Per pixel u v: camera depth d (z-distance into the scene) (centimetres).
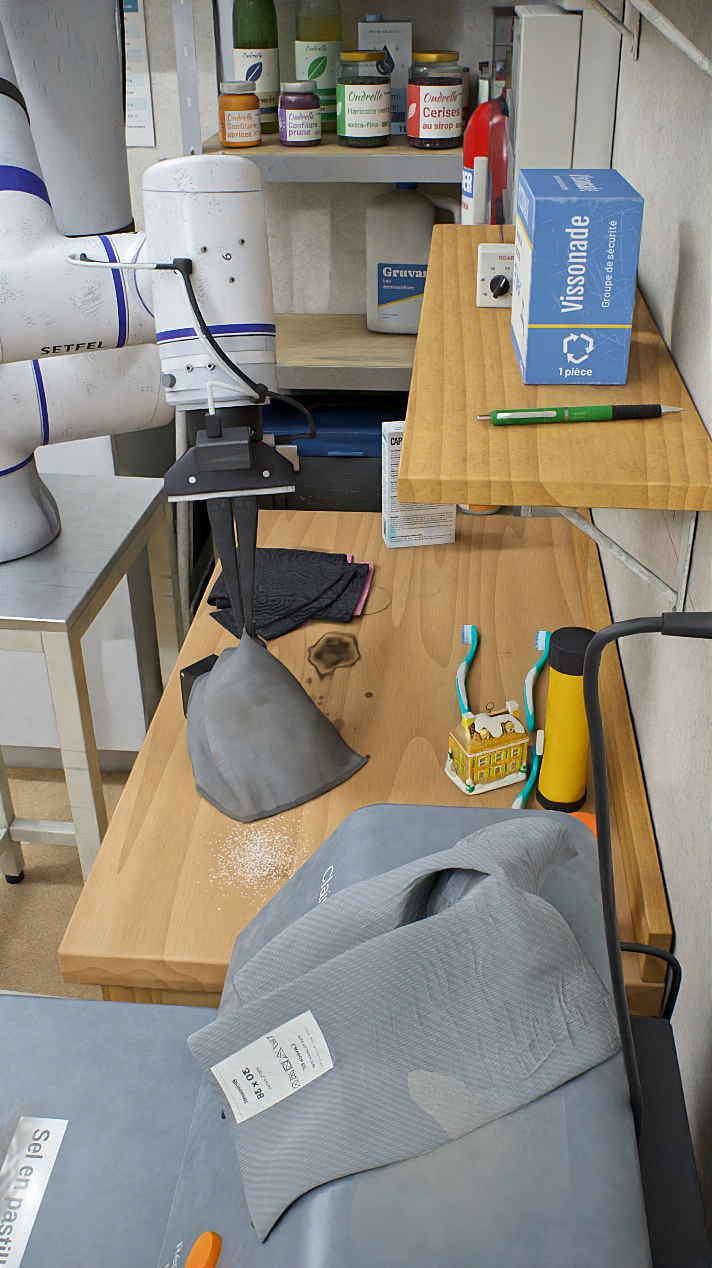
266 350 97.4
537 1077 52.3
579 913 61.8
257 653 103.3
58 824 212.0
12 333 100.7
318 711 106.0
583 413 77.9
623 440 75.6
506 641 126.5
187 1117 72.1
